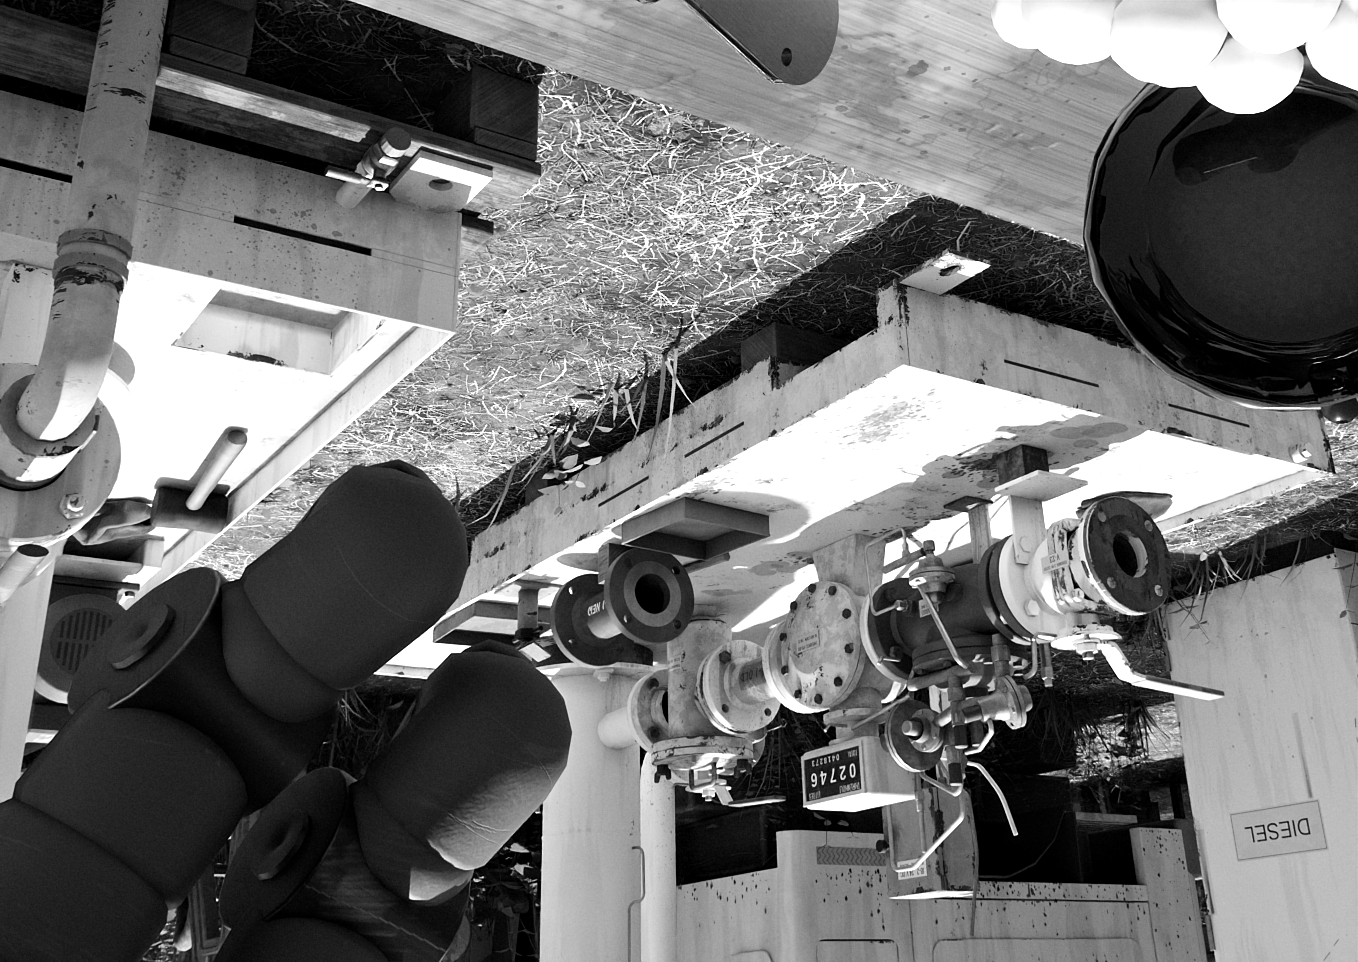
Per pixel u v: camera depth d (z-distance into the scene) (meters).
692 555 2.928
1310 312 0.280
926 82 0.388
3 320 1.674
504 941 4.841
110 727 0.112
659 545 2.883
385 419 2.840
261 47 1.777
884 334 2.212
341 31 1.756
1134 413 2.418
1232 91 0.239
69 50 1.546
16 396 1.452
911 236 2.267
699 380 2.731
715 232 2.227
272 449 2.264
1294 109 0.270
